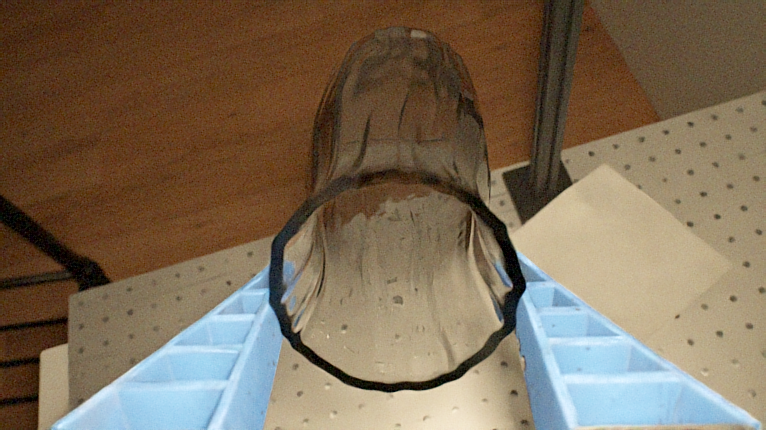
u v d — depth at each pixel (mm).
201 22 2085
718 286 557
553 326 163
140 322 629
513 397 539
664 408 137
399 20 1949
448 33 1891
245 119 1852
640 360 145
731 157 616
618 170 628
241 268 641
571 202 604
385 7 1986
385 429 543
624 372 151
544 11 431
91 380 607
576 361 150
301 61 1930
